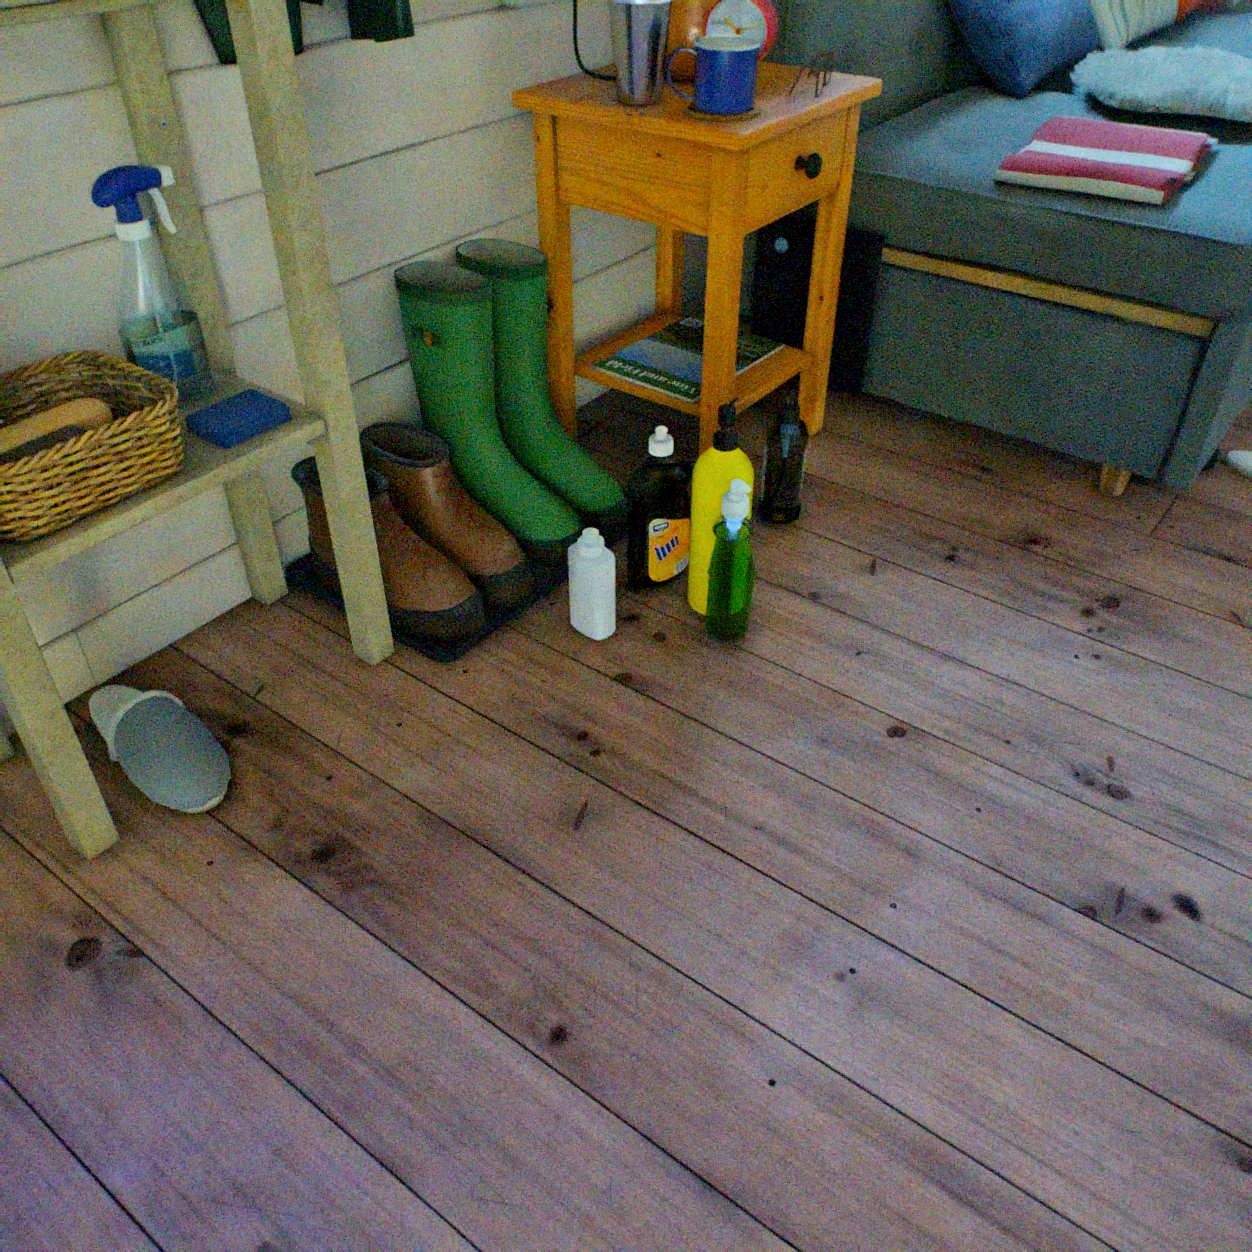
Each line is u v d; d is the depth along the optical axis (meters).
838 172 1.622
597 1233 0.862
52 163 1.105
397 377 1.596
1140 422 1.644
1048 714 1.337
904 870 1.147
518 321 1.539
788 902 1.115
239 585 1.504
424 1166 0.904
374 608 1.367
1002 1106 0.945
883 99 1.963
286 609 1.506
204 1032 1.001
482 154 1.567
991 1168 0.903
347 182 1.400
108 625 1.360
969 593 1.535
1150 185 1.522
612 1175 0.898
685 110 1.433
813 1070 0.971
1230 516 1.692
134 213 1.103
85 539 1.017
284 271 1.109
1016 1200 0.882
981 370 1.756
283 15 0.977
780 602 1.518
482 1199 0.883
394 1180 0.895
